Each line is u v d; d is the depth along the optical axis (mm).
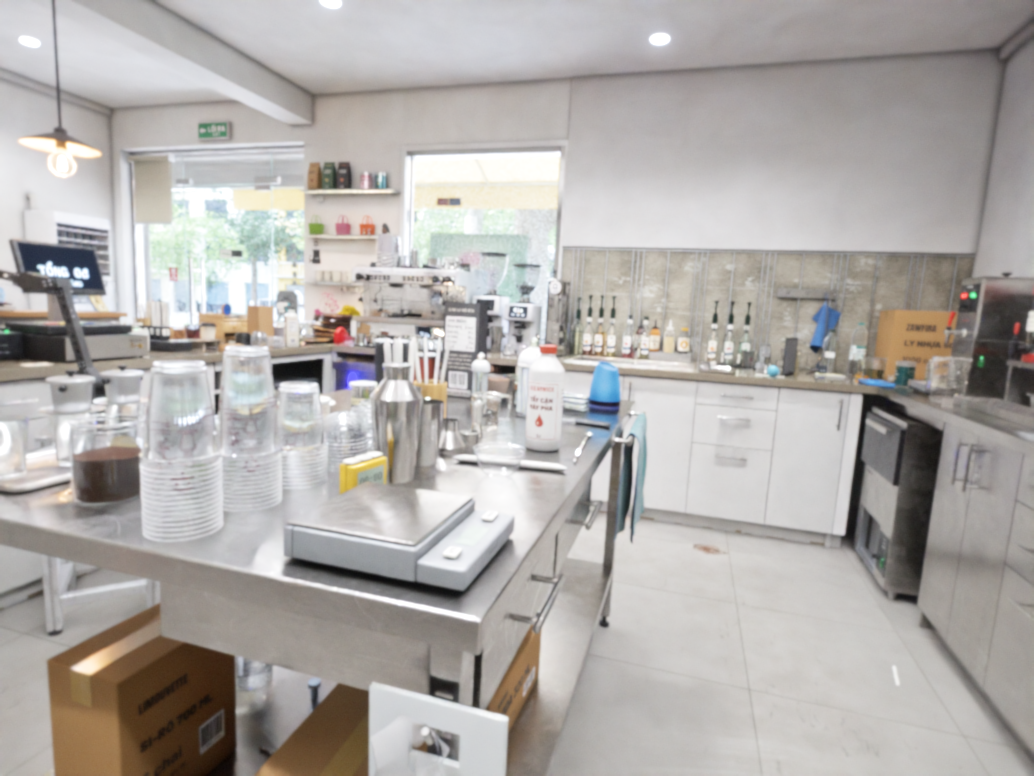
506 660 792
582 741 1625
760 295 3799
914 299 3549
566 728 1673
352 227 4614
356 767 888
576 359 3714
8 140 4455
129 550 719
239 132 4816
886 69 3448
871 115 3497
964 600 1970
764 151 3687
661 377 3274
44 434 1928
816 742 1667
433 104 4301
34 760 1466
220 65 3696
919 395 2622
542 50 3591
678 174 3851
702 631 2229
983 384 2593
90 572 2449
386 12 3218
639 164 3915
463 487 1018
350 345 3887
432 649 643
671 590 2551
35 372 2105
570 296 4164
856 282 3630
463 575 633
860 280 3622
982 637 1838
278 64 4011
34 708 1646
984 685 1802
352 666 745
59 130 2466
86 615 2127
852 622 2353
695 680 1925
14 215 4538
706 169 3798
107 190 5226
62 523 776
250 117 4768
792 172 3655
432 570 642
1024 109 3037
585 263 4106
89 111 5015
